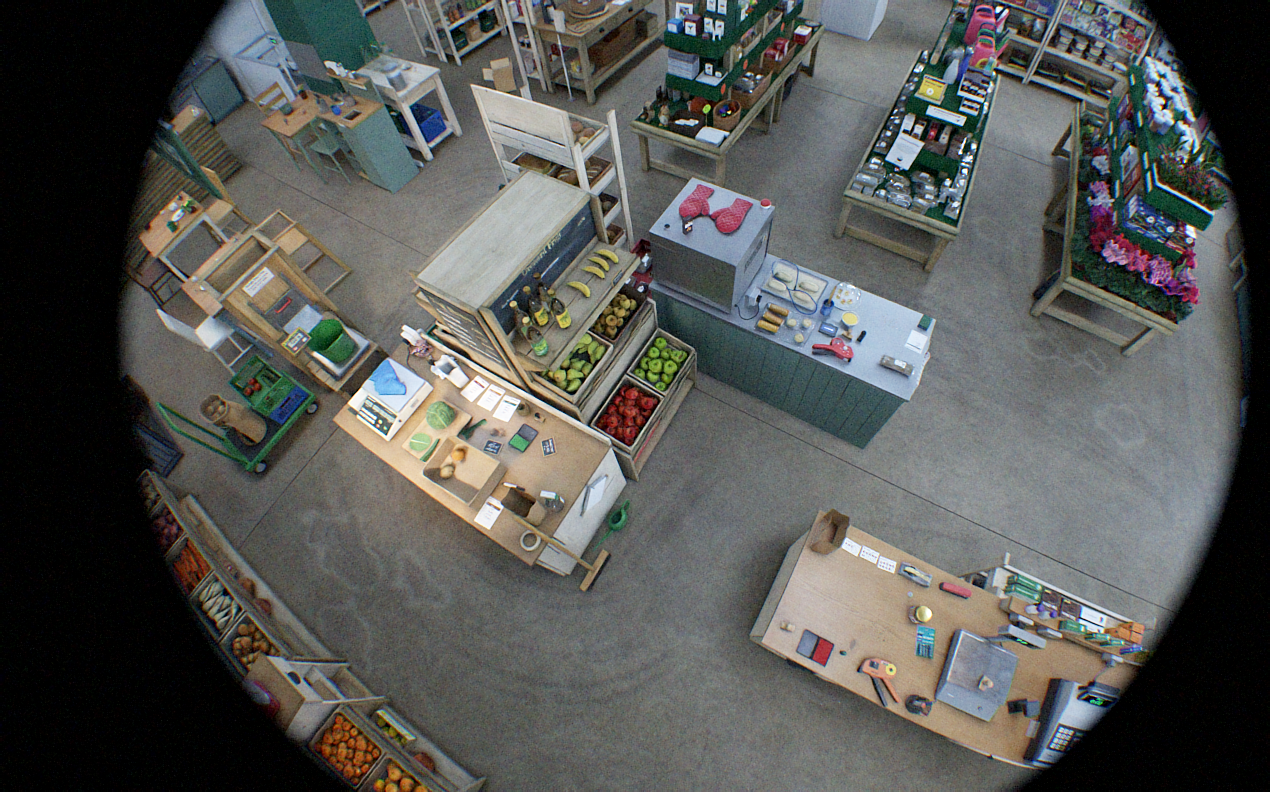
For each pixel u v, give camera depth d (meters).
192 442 3.653
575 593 3.102
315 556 3.200
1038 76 6.172
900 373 2.938
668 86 4.590
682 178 5.226
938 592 2.245
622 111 5.917
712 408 3.788
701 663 2.872
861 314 3.176
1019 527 3.236
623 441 3.019
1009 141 5.565
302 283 3.336
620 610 3.045
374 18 7.879
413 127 5.118
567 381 2.834
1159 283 3.350
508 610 3.043
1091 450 3.510
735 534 3.288
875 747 2.581
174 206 4.175
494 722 2.688
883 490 3.422
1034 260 4.547
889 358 2.926
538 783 2.510
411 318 4.305
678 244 2.879
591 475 2.673
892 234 4.740
